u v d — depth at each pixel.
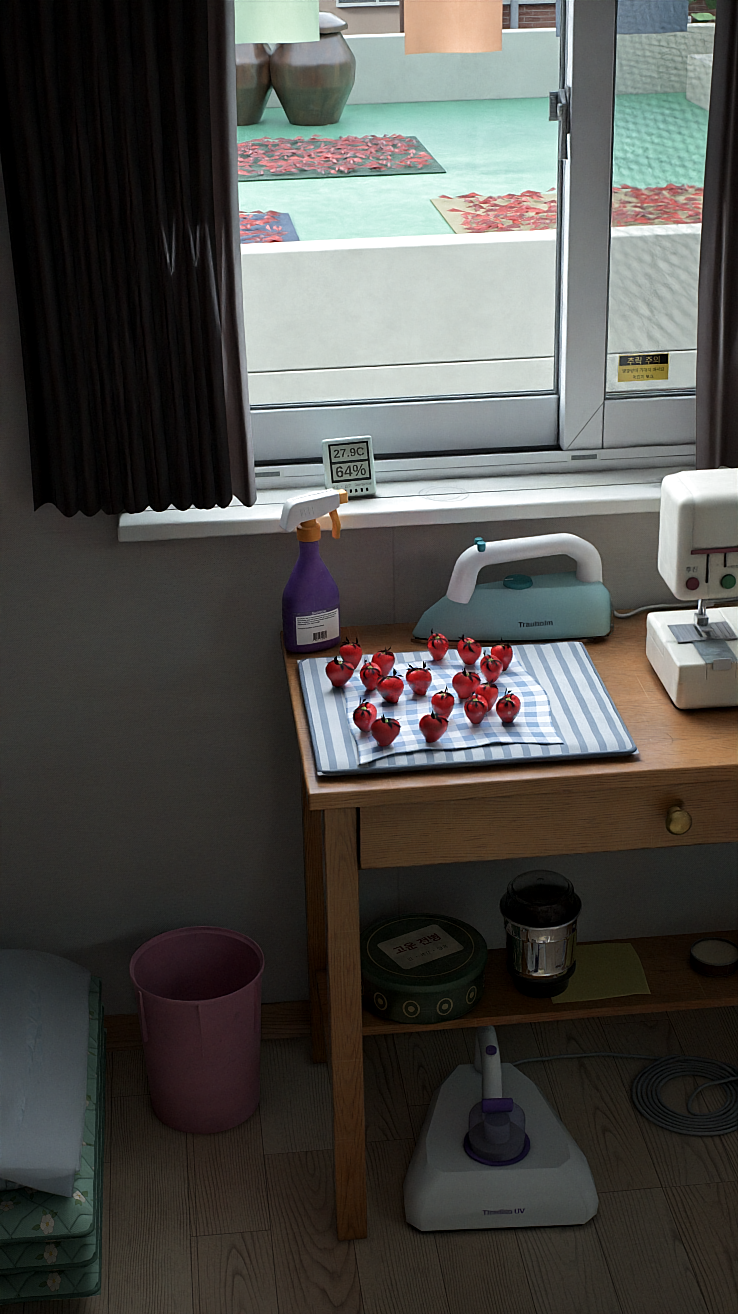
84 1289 2.434
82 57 2.390
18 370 2.613
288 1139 2.853
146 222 2.477
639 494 2.730
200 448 2.595
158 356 2.560
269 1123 2.888
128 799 2.897
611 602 2.701
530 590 2.698
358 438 2.724
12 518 2.698
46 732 2.838
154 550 2.740
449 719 2.457
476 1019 2.800
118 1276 2.595
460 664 2.610
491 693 2.458
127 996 3.040
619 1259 2.605
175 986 2.949
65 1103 2.609
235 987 2.946
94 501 2.611
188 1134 2.868
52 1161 2.453
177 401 2.565
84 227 2.458
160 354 2.548
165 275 2.492
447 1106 2.797
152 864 2.947
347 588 2.795
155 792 2.897
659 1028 3.086
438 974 2.775
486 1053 2.762
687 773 2.368
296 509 2.618
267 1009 3.074
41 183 2.448
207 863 2.957
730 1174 2.759
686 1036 3.065
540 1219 2.653
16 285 2.515
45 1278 2.435
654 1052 3.028
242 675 2.834
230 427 2.626
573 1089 2.947
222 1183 2.766
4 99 2.432
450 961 2.805
